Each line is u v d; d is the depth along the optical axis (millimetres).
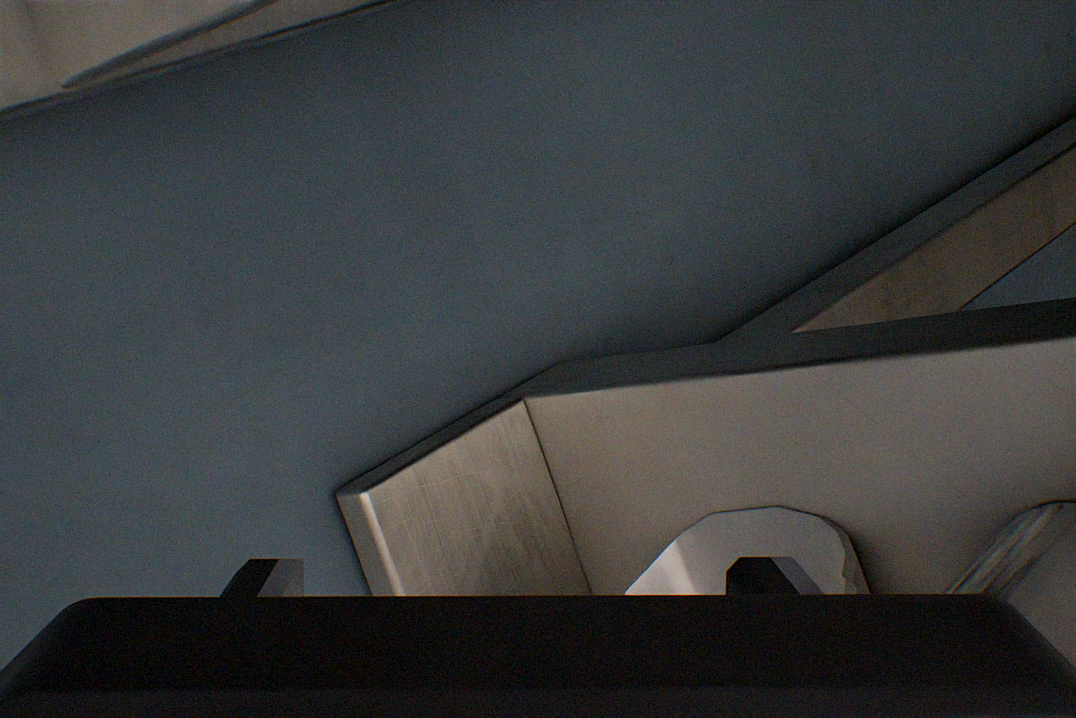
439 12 629
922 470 504
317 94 581
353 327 583
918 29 888
